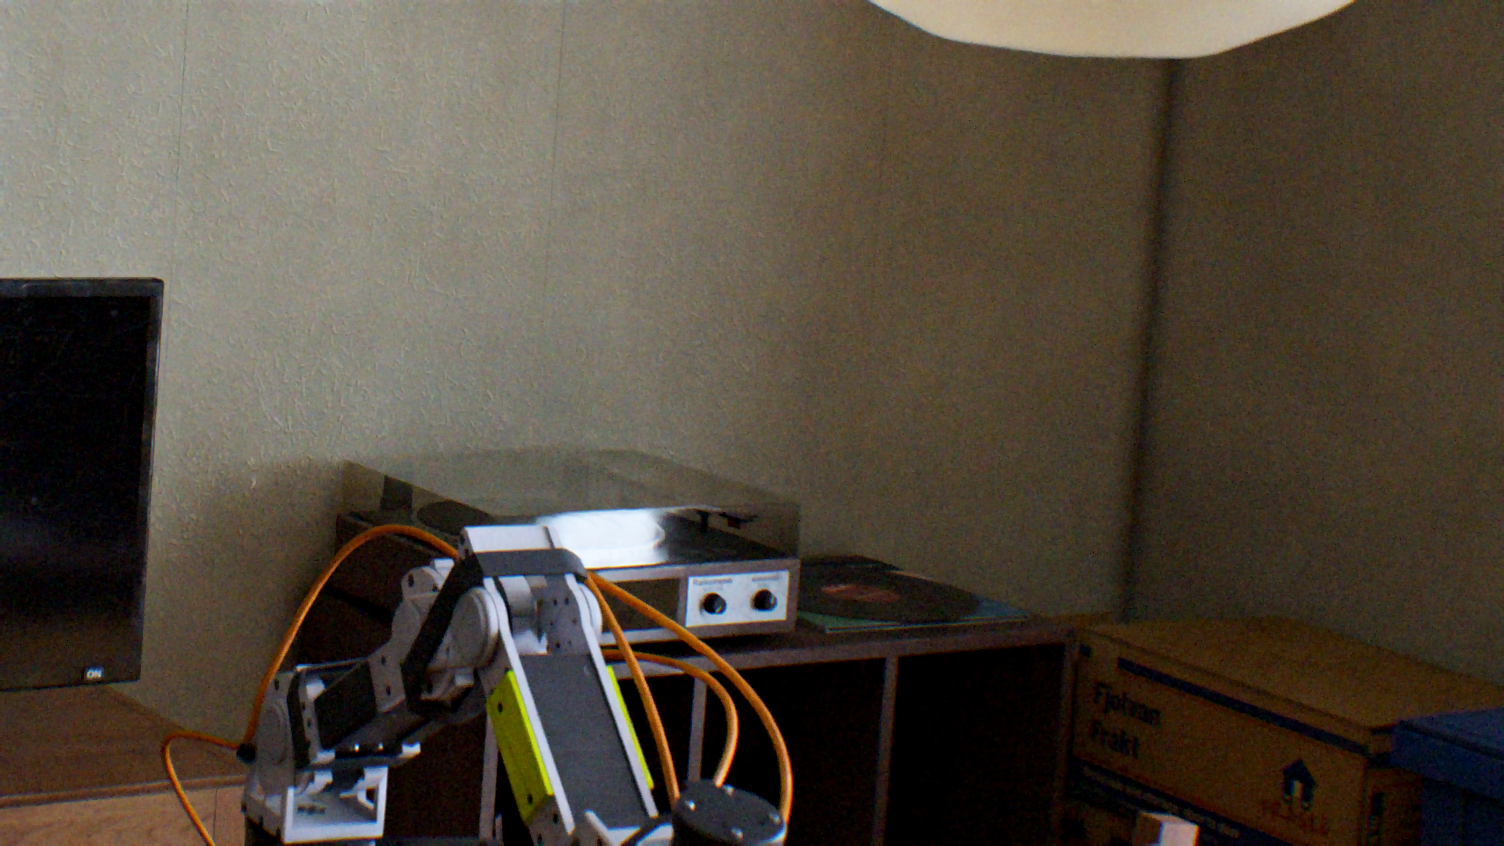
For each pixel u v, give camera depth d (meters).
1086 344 4.480
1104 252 4.480
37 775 3.251
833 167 4.220
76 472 3.372
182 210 3.736
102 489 3.389
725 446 4.175
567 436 4.046
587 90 4.009
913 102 4.278
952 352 4.356
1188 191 4.471
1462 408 4.052
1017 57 4.364
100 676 3.407
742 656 3.648
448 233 3.925
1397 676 3.930
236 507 3.812
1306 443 4.275
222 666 3.823
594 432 4.066
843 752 3.825
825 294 4.234
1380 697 3.793
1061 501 4.485
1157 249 4.521
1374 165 4.183
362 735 2.103
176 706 3.797
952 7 1.407
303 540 3.863
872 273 4.272
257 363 3.807
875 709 3.776
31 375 3.334
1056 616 4.425
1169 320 4.498
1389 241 4.159
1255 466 4.353
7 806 3.154
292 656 3.871
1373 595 4.171
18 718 3.466
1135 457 4.549
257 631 3.843
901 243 4.292
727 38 4.112
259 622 3.843
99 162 3.675
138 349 3.395
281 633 3.860
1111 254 4.487
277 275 3.809
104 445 3.385
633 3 4.032
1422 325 4.109
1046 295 4.433
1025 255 4.406
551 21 3.972
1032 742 3.948
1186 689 3.907
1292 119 4.307
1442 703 3.782
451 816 3.536
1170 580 4.487
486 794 3.487
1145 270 4.523
